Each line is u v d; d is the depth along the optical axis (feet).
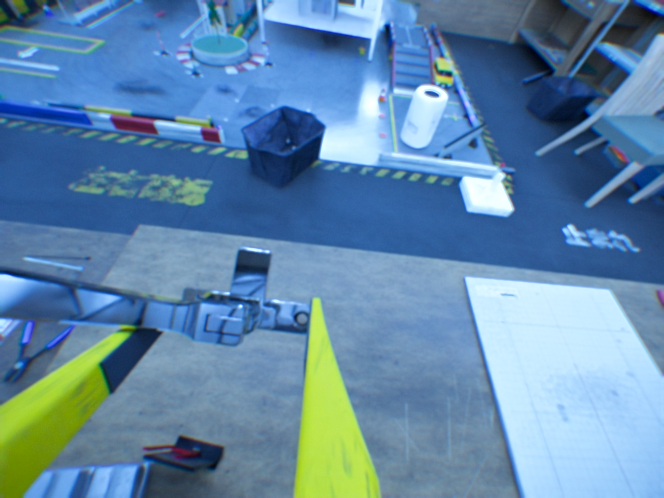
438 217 5.598
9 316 0.328
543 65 11.632
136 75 7.518
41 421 0.240
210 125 6.164
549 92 8.189
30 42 7.931
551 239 5.588
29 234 1.632
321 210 5.352
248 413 1.126
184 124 5.998
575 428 1.198
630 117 5.852
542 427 1.186
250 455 1.048
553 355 1.383
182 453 0.983
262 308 0.418
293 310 0.467
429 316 1.468
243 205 5.205
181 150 5.923
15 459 0.219
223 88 7.628
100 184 5.116
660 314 1.642
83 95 6.701
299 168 5.685
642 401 1.298
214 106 7.056
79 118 5.924
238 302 0.386
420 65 9.214
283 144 6.234
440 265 1.673
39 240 1.616
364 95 8.301
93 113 5.851
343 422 0.232
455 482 1.069
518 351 1.375
